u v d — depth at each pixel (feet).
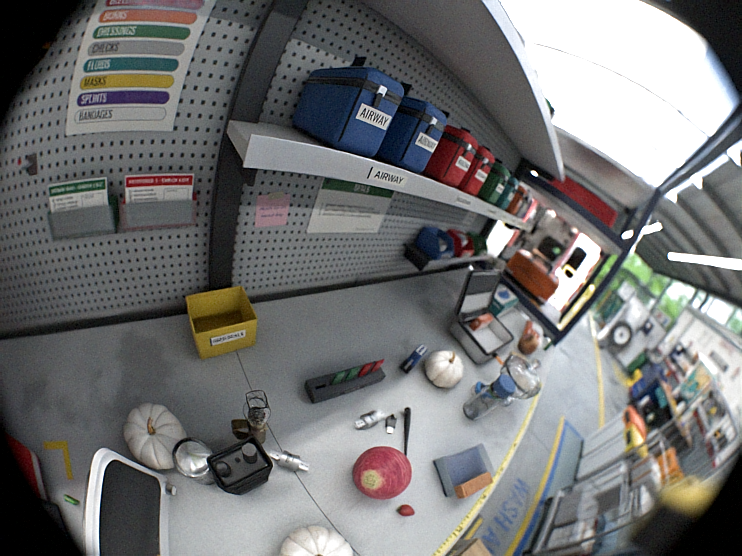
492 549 2.273
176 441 0.688
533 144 2.317
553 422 5.776
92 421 0.506
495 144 2.664
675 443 3.289
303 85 1.110
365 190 1.987
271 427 1.144
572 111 8.330
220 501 0.666
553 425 5.660
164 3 0.286
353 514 0.882
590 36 2.767
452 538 0.838
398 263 3.113
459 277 3.951
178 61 0.583
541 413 5.990
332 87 0.853
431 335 2.436
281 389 1.374
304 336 1.804
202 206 1.221
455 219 3.289
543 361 2.891
